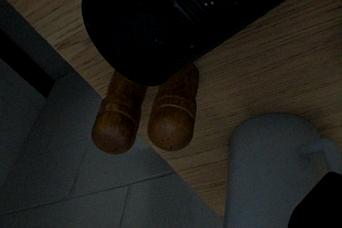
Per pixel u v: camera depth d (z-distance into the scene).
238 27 0.258
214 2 0.232
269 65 0.388
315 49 0.366
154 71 0.286
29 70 1.418
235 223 0.367
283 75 0.395
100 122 0.358
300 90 0.407
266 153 0.398
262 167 0.387
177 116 0.339
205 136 0.488
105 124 0.354
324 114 0.429
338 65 0.376
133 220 0.770
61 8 0.370
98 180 0.925
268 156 0.394
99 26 0.272
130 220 0.774
